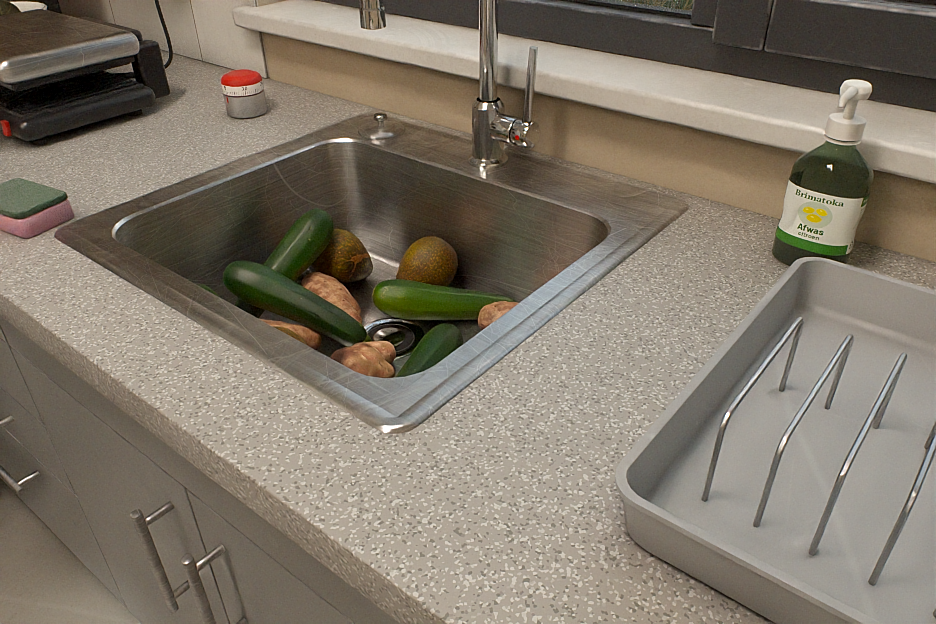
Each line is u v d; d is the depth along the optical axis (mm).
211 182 928
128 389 598
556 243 895
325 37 1119
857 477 504
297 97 1215
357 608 605
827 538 462
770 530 468
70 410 911
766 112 772
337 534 473
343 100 1199
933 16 712
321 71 1212
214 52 1362
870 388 582
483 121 925
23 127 1013
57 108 1046
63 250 790
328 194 1078
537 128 913
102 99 1089
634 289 713
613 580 442
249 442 544
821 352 622
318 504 494
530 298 697
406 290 923
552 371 609
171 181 938
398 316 933
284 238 952
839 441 533
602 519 481
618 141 921
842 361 537
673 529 424
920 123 741
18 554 1571
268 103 1191
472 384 597
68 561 1555
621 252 765
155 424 594
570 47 996
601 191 893
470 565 452
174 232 903
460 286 1030
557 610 426
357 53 1141
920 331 624
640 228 812
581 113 937
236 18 1234
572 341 644
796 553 453
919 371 599
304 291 894
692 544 420
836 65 804
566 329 659
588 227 856
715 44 876
